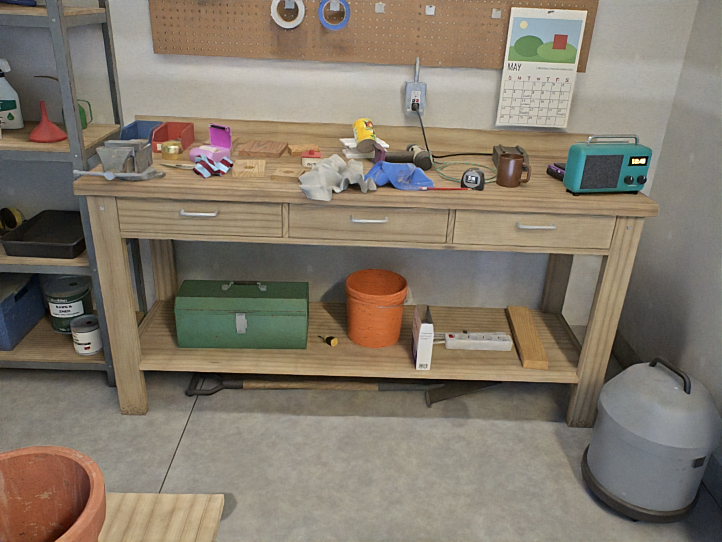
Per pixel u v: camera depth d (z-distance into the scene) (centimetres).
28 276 243.9
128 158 177.4
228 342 223.8
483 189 192.0
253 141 229.5
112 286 199.0
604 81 227.5
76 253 217.0
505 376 216.5
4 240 216.3
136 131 229.2
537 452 212.9
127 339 207.7
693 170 215.3
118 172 170.9
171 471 197.1
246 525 178.8
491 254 257.4
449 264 259.3
